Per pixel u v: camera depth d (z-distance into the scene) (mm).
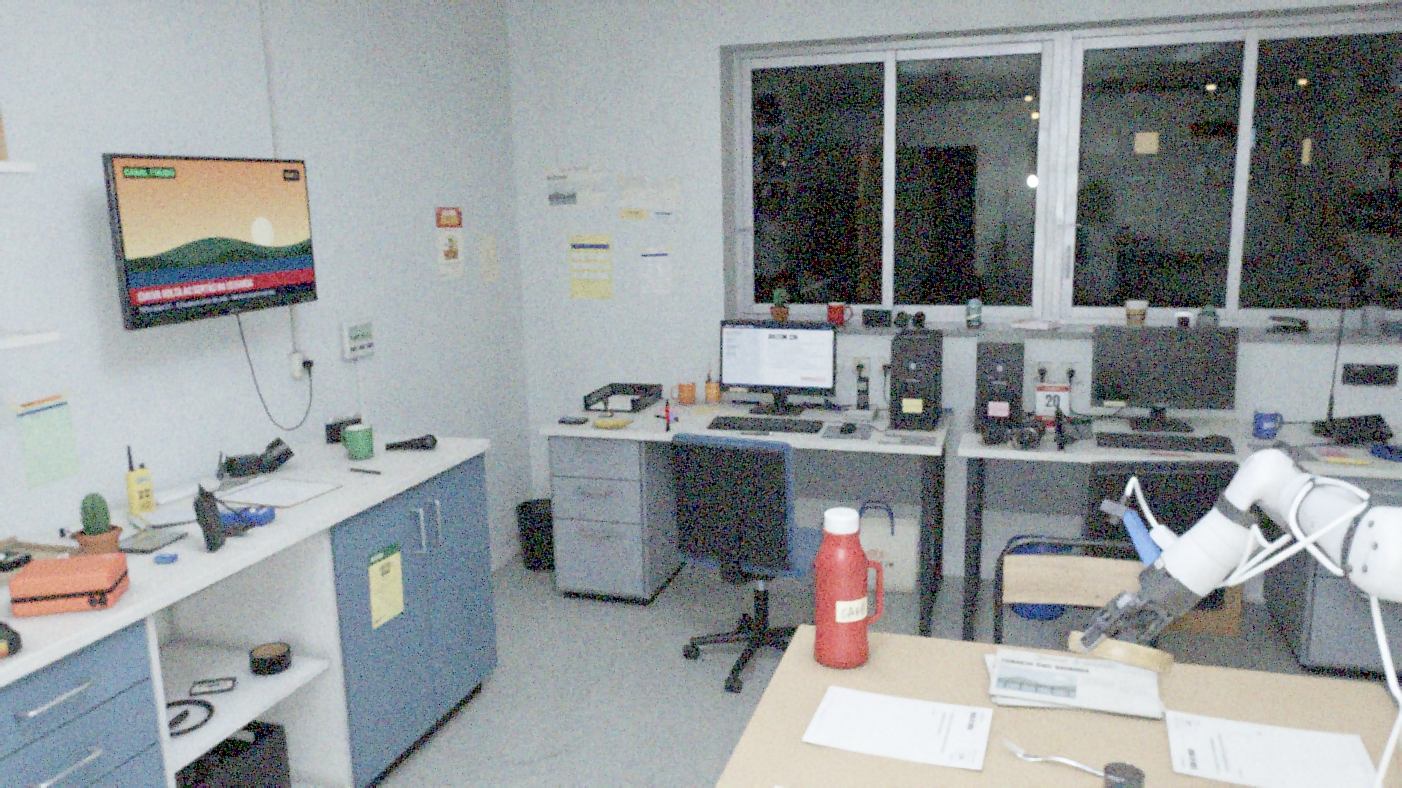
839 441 3901
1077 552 3531
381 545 2918
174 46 2912
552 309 4939
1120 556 3053
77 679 1985
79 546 2306
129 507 2689
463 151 4414
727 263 4713
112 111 2724
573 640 4026
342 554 2751
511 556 4953
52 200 2566
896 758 1725
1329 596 3501
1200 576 1365
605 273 4823
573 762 3160
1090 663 2030
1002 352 3884
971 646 2139
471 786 3044
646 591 4285
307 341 3497
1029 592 2581
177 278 2717
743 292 4873
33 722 1898
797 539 3718
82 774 2003
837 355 4574
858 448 3863
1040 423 3768
